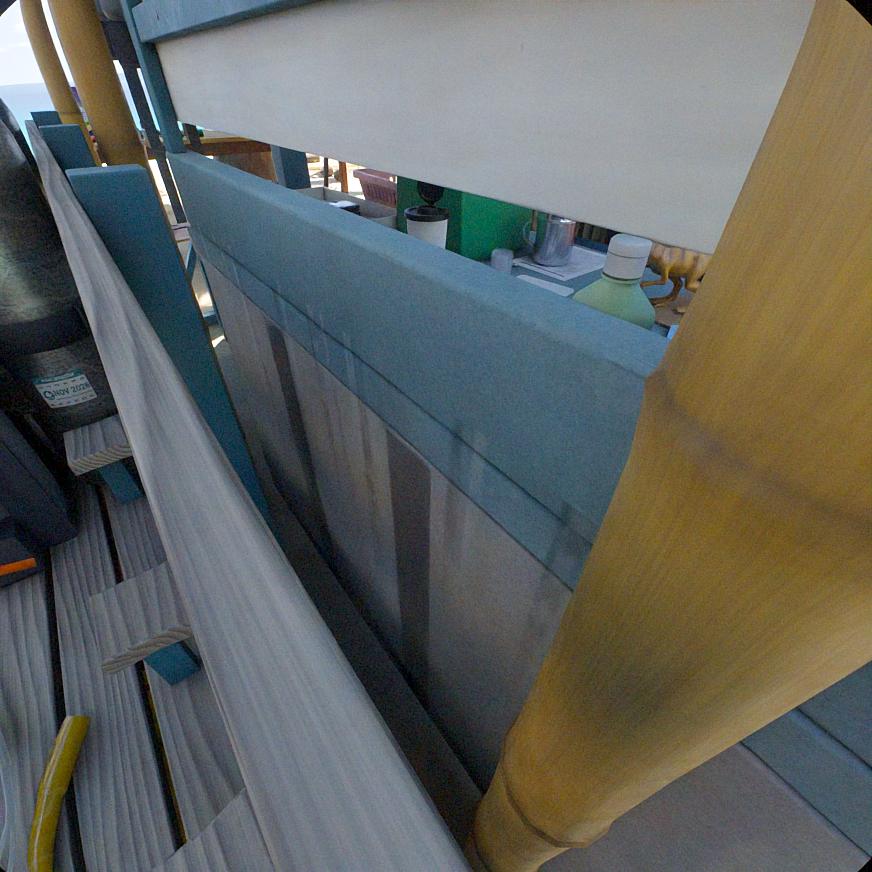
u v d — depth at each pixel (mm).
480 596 479
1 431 634
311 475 939
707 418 98
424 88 292
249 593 98
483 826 486
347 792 71
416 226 587
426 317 350
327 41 356
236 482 126
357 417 569
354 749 75
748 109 166
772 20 150
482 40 244
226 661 86
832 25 67
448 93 278
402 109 317
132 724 550
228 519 115
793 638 106
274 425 1058
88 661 609
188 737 539
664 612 129
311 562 1259
